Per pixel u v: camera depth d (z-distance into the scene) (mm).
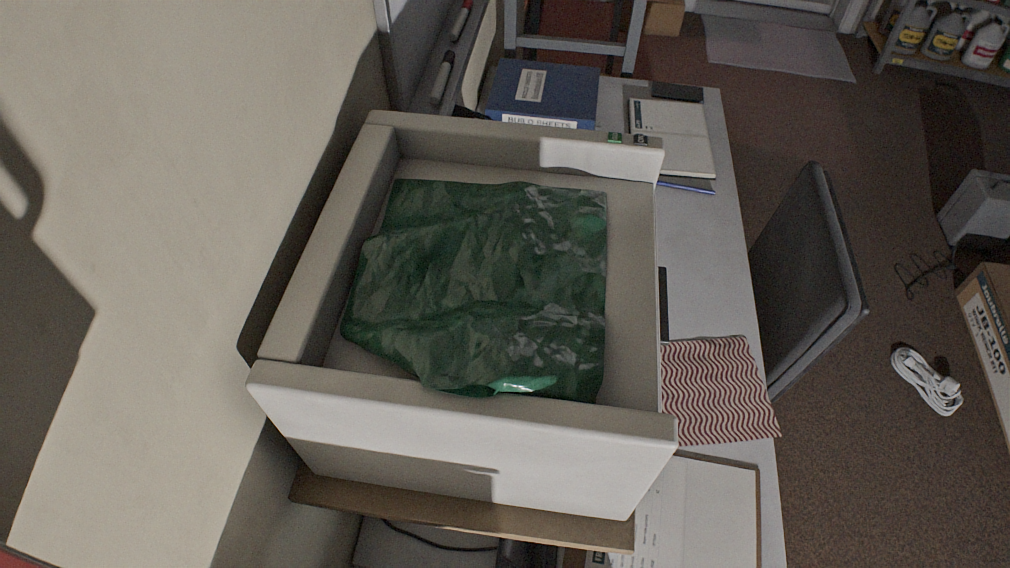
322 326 515
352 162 620
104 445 330
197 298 417
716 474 956
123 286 336
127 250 336
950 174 2576
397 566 867
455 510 613
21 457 265
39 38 248
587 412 446
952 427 1792
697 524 906
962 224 2183
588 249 606
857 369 1931
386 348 498
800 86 2970
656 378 518
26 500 269
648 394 508
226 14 403
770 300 1314
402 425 471
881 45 3064
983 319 1951
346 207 579
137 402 359
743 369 1081
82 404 309
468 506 616
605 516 598
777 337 1249
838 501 1654
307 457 582
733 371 1078
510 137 653
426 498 620
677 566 867
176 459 408
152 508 382
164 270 375
